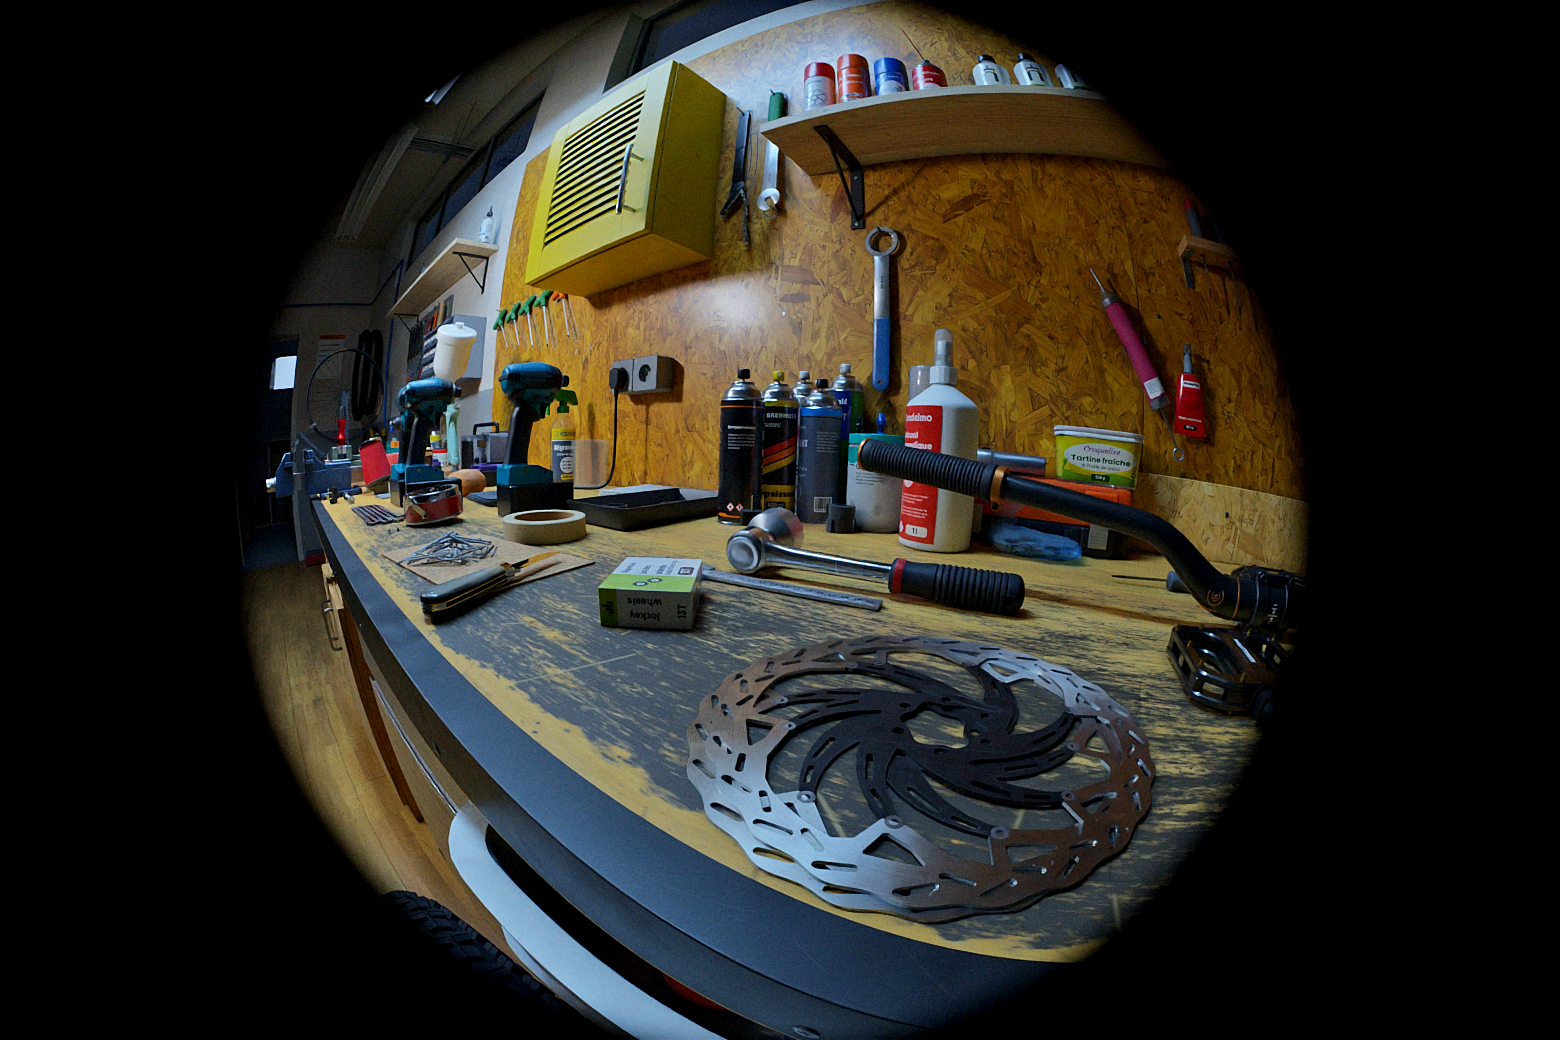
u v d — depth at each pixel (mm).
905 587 354
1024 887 90
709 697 211
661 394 1023
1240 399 431
